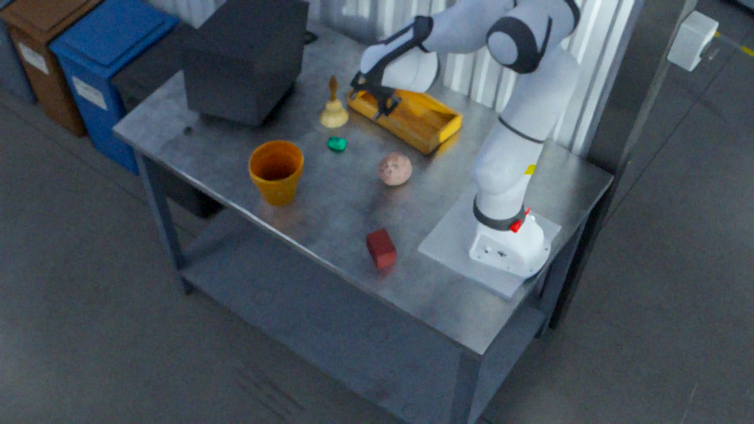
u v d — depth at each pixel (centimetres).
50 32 219.2
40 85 248.9
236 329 261.2
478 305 191.0
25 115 267.8
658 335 311.7
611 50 190.0
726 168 363.9
